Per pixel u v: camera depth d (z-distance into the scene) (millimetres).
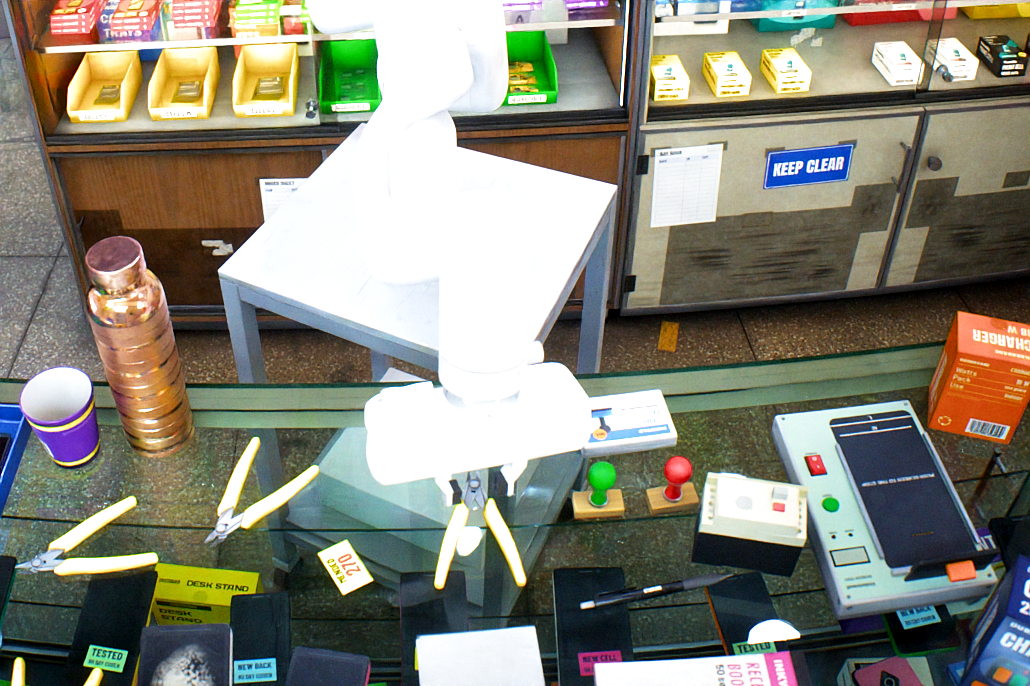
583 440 833
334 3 941
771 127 1982
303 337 2373
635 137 2034
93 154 2151
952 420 845
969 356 810
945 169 2003
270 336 2386
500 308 759
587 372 1640
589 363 1629
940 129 1957
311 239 1446
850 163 2009
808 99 1990
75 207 2251
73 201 2244
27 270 2684
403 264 822
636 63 1957
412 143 1324
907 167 2005
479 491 879
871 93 1975
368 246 840
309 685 714
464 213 838
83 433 925
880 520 753
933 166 1966
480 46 1186
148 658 744
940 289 2226
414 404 808
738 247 2129
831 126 1972
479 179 1537
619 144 2053
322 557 834
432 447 807
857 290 2169
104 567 829
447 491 833
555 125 2035
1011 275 2200
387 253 823
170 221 2248
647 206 2092
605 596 758
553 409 823
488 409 809
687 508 829
